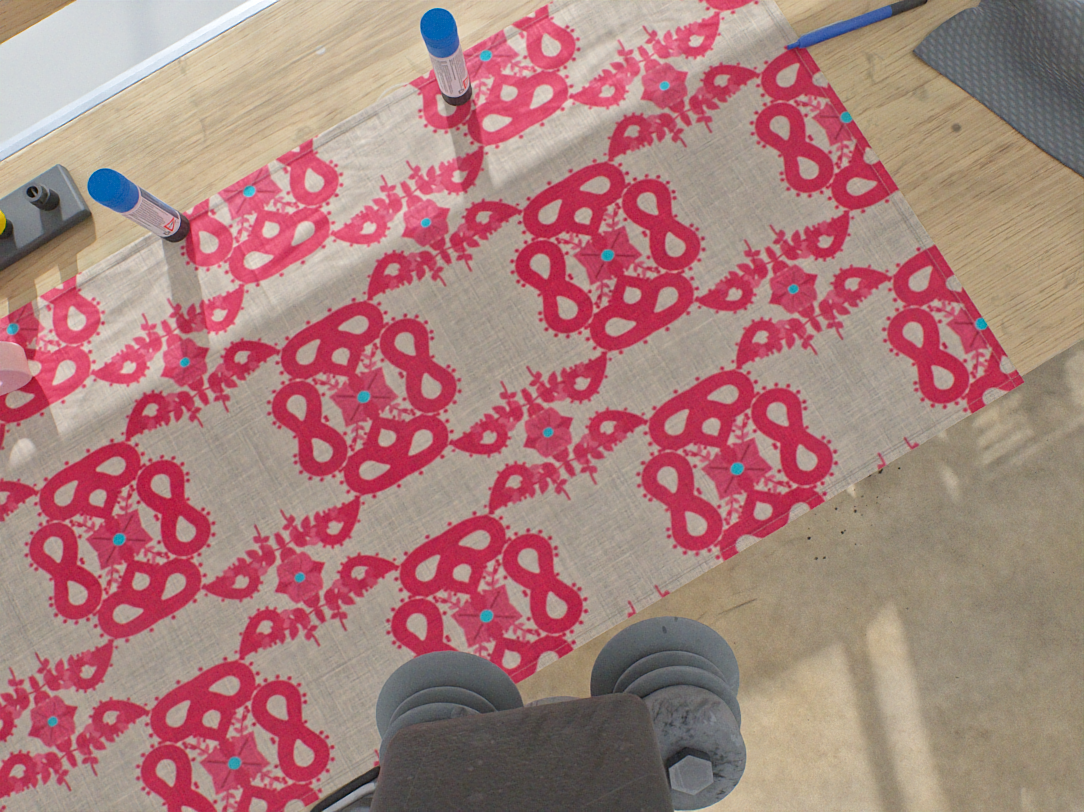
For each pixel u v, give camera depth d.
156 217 0.547
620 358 0.572
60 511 0.575
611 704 0.083
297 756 0.553
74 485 0.577
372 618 0.561
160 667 0.562
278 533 0.569
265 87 0.603
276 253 0.588
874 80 0.587
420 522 0.566
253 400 0.578
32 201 0.568
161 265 0.590
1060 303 0.567
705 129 0.586
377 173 0.591
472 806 0.072
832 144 0.582
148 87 0.606
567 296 0.578
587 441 0.567
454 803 0.072
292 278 0.586
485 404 0.572
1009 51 0.582
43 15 0.481
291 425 0.576
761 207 0.579
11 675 0.565
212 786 0.553
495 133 0.591
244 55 0.606
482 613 0.558
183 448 0.577
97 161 0.602
